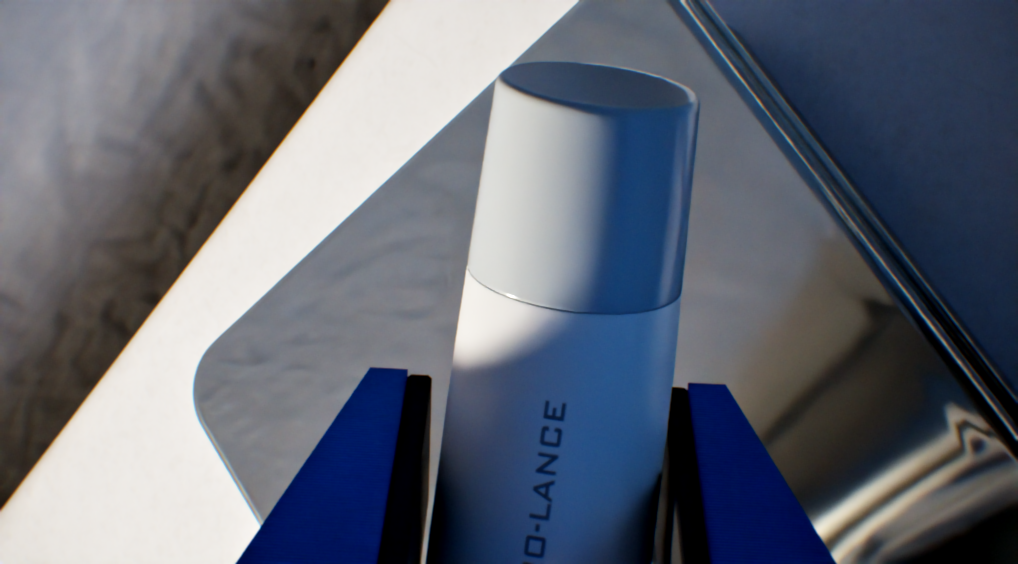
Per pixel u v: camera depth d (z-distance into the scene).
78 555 0.502
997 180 0.395
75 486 0.504
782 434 0.360
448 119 0.458
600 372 0.132
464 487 0.137
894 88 0.407
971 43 0.400
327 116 0.477
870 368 0.353
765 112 0.368
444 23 0.461
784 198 0.363
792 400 0.360
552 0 0.448
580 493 0.134
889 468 0.350
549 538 0.135
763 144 0.366
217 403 0.422
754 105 0.368
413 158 0.403
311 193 0.476
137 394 0.497
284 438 0.413
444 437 0.140
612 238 0.129
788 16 0.419
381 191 0.406
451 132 0.399
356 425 0.143
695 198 0.372
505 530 0.136
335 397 0.408
